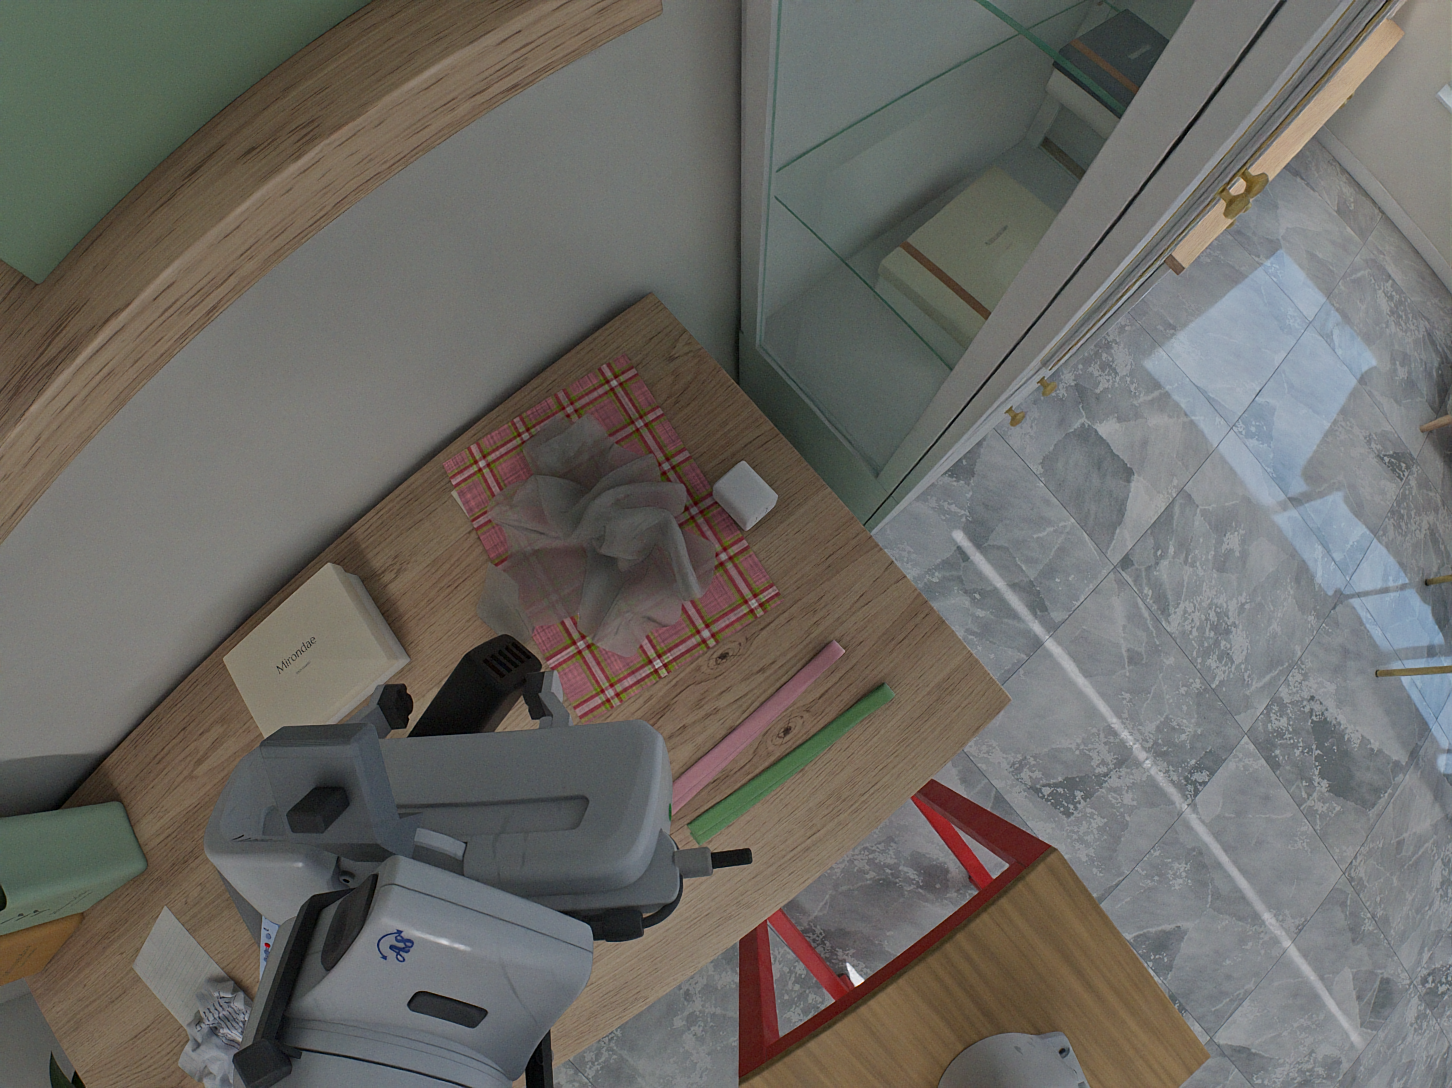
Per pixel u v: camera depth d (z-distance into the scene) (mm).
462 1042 150
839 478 1119
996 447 1646
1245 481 1631
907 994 597
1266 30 200
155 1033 527
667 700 652
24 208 142
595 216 606
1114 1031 578
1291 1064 1214
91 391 168
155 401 390
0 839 411
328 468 608
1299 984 1279
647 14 218
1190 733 1468
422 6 189
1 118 118
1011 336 500
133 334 168
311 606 608
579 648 661
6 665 412
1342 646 1515
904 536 1589
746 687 656
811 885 1391
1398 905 1316
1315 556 1579
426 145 203
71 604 442
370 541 688
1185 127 266
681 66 512
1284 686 1492
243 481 525
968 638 1531
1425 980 1242
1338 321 1773
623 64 469
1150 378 1701
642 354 742
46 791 570
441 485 704
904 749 641
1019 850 689
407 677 653
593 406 724
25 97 120
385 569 680
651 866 225
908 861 1404
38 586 398
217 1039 507
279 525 613
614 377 732
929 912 1373
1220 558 1578
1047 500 1613
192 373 401
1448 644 1508
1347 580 1562
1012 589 1559
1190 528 1598
